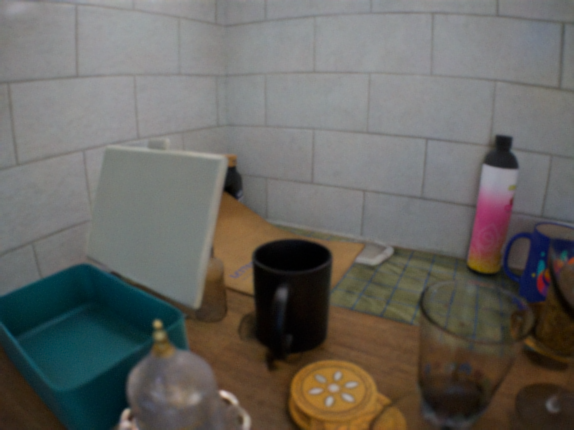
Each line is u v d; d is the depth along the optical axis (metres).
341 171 0.647
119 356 0.344
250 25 0.641
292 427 0.277
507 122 0.496
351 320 0.425
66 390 0.221
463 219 0.571
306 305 0.347
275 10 0.610
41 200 0.407
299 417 0.271
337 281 0.506
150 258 0.358
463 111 0.523
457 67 0.507
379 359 0.358
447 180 0.566
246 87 0.685
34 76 0.364
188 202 0.339
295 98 0.646
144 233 0.367
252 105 0.690
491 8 0.454
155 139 0.376
